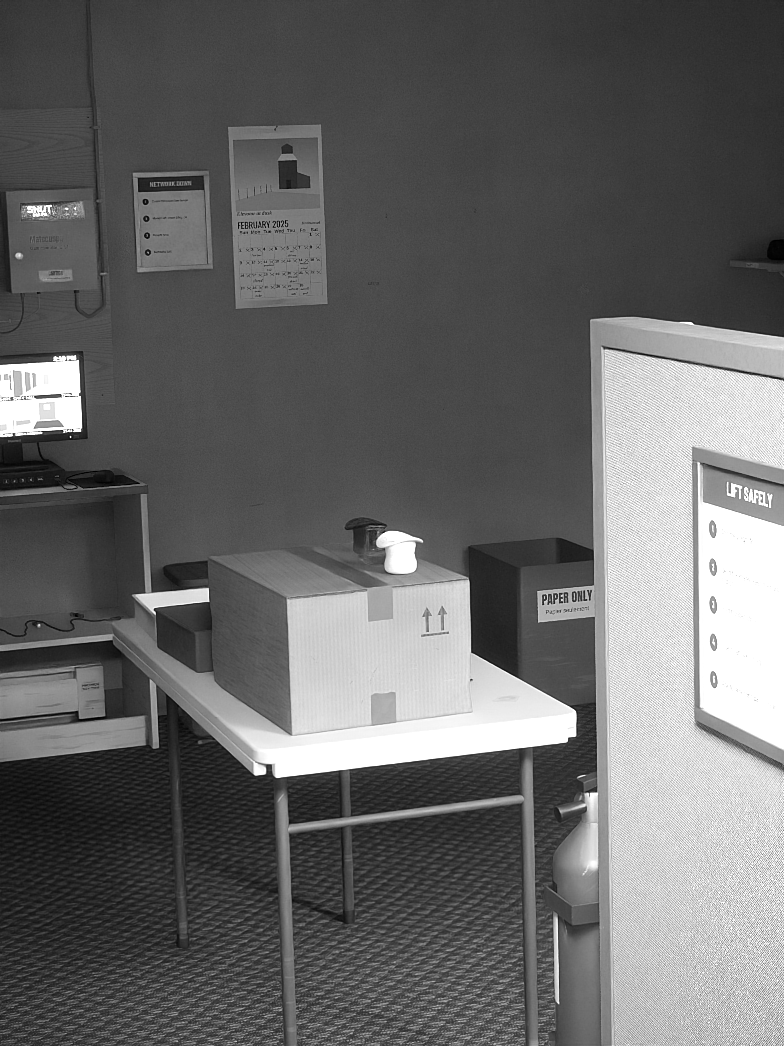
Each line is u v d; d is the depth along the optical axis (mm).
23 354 6653
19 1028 4626
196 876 5562
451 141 7217
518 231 7337
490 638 7266
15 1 6707
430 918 5209
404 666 4038
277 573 4157
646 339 2523
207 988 4815
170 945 5083
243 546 7186
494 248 7318
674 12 7404
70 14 6765
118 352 6963
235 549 7179
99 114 6818
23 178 6772
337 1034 4544
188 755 6679
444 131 7204
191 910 5313
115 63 6831
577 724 6898
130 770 6536
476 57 7203
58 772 6537
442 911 5254
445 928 5139
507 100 7259
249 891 5437
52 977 4907
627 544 2626
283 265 7090
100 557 7038
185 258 6984
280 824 4022
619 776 2702
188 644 4510
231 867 5623
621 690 2676
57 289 6763
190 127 6934
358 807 6101
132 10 6824
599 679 2730
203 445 7094
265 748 3902
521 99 7274
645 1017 2688
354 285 7181
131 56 6843
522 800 4175
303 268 7112
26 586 6975
